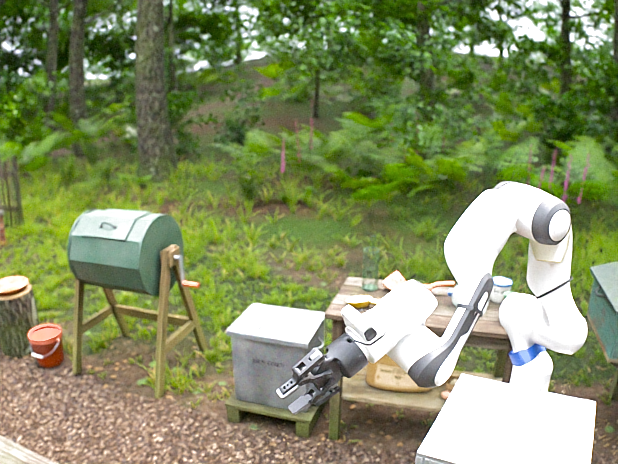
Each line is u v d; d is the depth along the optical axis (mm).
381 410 2742
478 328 2086
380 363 2412
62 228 6126
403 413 2706
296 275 4753
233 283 4565
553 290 1082
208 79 24015
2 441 1476
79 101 12508
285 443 2477
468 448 1223
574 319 1086
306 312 2705
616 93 9122
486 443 1236
